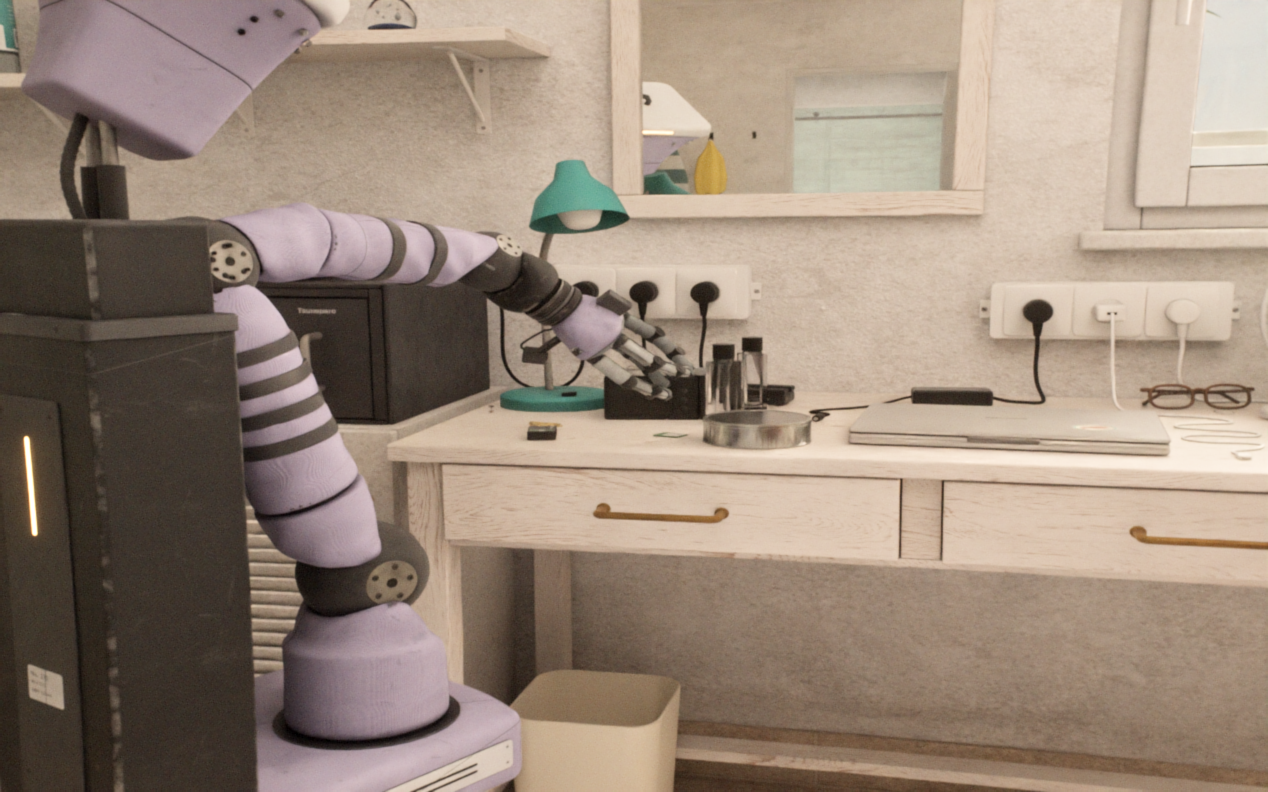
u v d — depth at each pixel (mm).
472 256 1335
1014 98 1863
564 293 1411
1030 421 1562
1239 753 1964
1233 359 1868
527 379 2081
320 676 1212
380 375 1679
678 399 1712
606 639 2133
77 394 967
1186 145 1862
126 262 980
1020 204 1886
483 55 1958
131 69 1138
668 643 2112
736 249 1978
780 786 2104
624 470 1503
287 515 1186
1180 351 1822
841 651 2057
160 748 1031
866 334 1961
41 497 1014
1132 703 1981
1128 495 1395
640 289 1950
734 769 2114
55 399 986
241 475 1053
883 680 2051
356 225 1235
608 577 2113
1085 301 1857
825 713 2080
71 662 1021
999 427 1520
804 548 1476
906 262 1931
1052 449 1471
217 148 2116
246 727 1086
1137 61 1876
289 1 1122
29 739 1075
